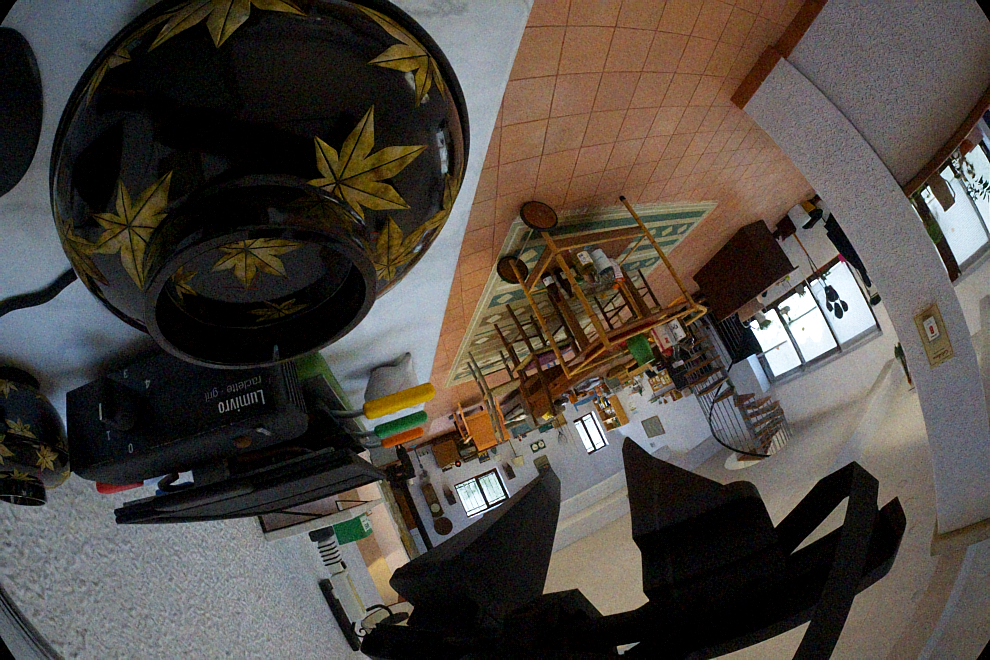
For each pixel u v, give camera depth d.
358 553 1.526
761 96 1.186
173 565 0.276
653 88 1.184
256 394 0.160
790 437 4.572
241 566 0.463
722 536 0.054
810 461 3.286
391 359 0.372
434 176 0.076
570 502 7.874
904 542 0.948
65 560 0.091
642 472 0.092
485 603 0.088
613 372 3.046
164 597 0.218
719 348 6.441
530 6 0.099
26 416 0.067
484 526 0.109
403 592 0.094
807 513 0.053
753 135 1.742
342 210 0.062
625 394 9.719
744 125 1.610
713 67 1.116
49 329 0.088
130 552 0.203
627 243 1.985
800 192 3.260
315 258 0.075
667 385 8.081
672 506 0.064
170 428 0.136
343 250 0.061
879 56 0.519
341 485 0.418
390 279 0.101
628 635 0.057
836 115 0.872
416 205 0.078
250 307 0.077
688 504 0.062
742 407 5.245
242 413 0.154
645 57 1.013
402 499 7.525
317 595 0.747
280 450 0.220
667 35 0.921
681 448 8.058
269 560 0.592
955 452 0.531
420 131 0.063
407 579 0.089
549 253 1.711
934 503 0.901
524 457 9.644
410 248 0.092
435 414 5.852
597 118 1.275
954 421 0.563
